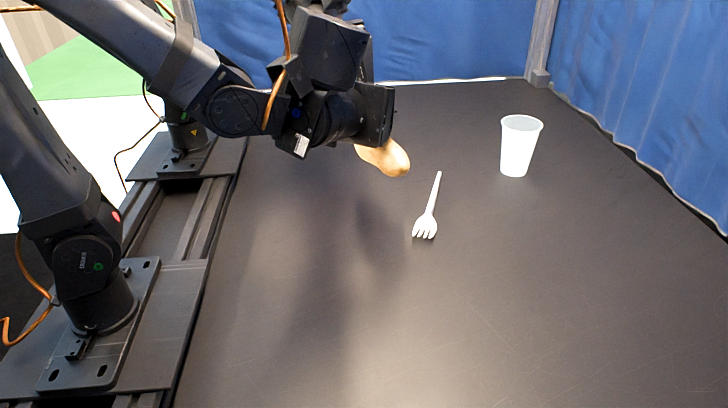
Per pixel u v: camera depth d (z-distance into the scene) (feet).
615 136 3.015
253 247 2.232
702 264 2.044
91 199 1.350
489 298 1.913
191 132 2.615
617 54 3.003
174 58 1.202
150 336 1.603
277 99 1.365
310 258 2.154
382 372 1.633
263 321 1.843
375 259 2.136
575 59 3.524
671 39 2.525
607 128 3.154
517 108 3.548
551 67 3.921
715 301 1.860
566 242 2.200
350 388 1.583
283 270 2.090
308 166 2.879
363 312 1.869
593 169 2.758
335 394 1.565
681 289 1.922
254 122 1.375
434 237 2.259
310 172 2.816
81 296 1.479
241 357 1.701
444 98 3.754
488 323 1.803
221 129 1.346
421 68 4.018
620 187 2.586
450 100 3.715
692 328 1.750
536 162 2.845
